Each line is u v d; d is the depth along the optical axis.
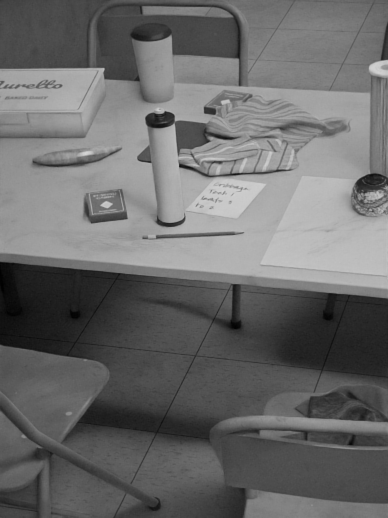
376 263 2.124
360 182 2.238
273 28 4.812
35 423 2.249
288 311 3.223
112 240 2.251
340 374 2.990
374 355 3.043
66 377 2.357
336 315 3.194
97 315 3.267
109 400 2.966
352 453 1.745
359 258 2.141
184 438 2.833
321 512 2.012
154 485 2.710
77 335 3.198
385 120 2.286
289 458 1.781
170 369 3.051
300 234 2.220
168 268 2.163
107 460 2.788
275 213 2.292
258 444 1.781
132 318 3.244
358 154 2.461
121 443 2.833
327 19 4.851
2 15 3.262
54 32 3.591
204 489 2.688
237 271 2.138
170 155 2.182
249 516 2.016
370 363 3.018
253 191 2.364
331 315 3.173
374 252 2.154
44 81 2.700
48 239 2.269
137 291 3.349
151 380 3.020
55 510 2.391
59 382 2.345
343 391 2.226
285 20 4.872
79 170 2.484
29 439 2.070
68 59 3.711
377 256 2.143
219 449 1.842
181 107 2.693
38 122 2.592
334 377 2.982
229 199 2.344
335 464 1.765
